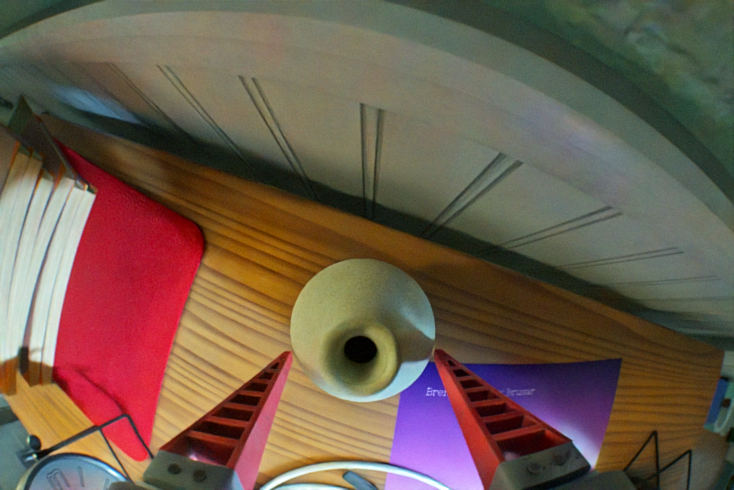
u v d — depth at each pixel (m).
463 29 0.056
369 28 0.060
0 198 0.097
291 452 0.189
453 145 0.132
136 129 0.280
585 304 0.216
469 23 0.055
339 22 0.060
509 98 0.067
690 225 0.081
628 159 0.065
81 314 0.191
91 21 0.062
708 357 0.211
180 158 0.222
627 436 0.196
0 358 0.100
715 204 0.057
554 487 0.058
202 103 0.166
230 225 0.215
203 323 0.202
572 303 0.216
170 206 0.215
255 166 0.284
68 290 0.193
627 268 0.187
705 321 0.222
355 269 0.153
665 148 0.056
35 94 0.230
